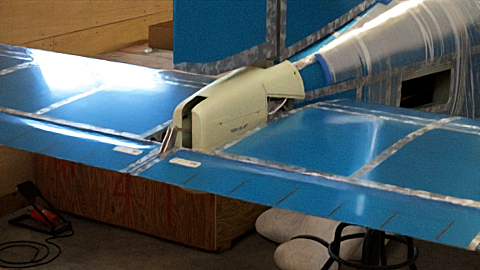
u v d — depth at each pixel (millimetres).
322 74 3012
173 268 4603
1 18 5000
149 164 2504
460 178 2372
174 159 2525
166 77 3222
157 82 3150
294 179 2394
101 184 4996
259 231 4907
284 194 2319
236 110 2718
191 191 2678
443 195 2285
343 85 3081
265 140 2634
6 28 5036
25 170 5261
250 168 2462
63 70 3280
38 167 5190
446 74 3609
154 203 4849
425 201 2259
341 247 4516
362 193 2310
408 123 2762
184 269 4595
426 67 3400
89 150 2599
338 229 3606
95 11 5584
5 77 3198
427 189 2318
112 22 5715
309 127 2724
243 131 2756
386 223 2165
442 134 2668
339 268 4532
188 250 4805
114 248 4805
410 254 3545
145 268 4594
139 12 5907
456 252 4831
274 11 2877
